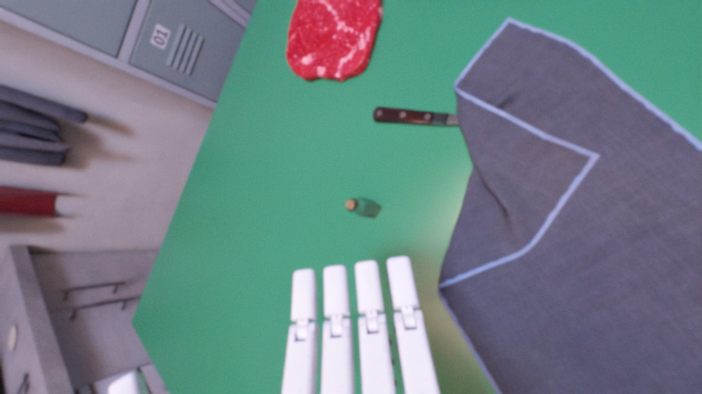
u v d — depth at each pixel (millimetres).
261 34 559
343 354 144
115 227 1188
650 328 237
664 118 249
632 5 272
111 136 1048
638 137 256
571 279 267
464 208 311
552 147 280
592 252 262
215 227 551
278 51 526
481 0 347
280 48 525
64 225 1052
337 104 439
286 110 494
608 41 278
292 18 492
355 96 423
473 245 307
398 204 366
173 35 689
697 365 221
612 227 257
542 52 305
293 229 450
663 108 251
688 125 242
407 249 352
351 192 405
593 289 258
